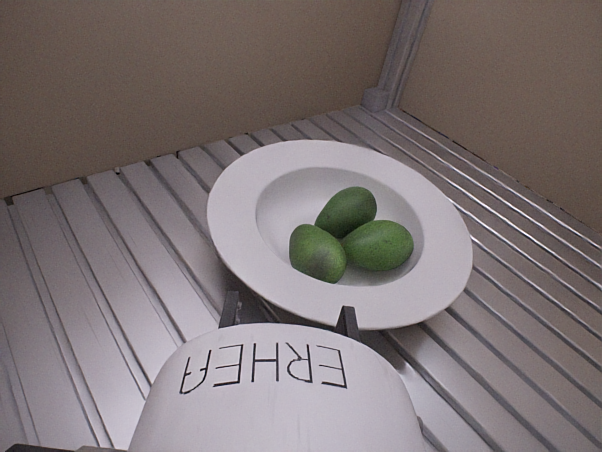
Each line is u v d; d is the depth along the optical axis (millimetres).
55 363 321
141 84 471
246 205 419
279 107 645
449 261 399
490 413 348
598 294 486
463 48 652
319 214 452
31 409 292
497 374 379
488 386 372
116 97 461
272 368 86
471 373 384
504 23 587
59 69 402
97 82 436
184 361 94
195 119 554
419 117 772
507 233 548
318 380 86
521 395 366
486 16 604
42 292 380
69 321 350
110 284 386
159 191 499
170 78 490
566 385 381
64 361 325
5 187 442
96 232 433
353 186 466
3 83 377
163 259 420
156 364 335
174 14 442
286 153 499
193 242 445
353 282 423
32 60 381
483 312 435
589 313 459
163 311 387
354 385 88
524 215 591
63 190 473
